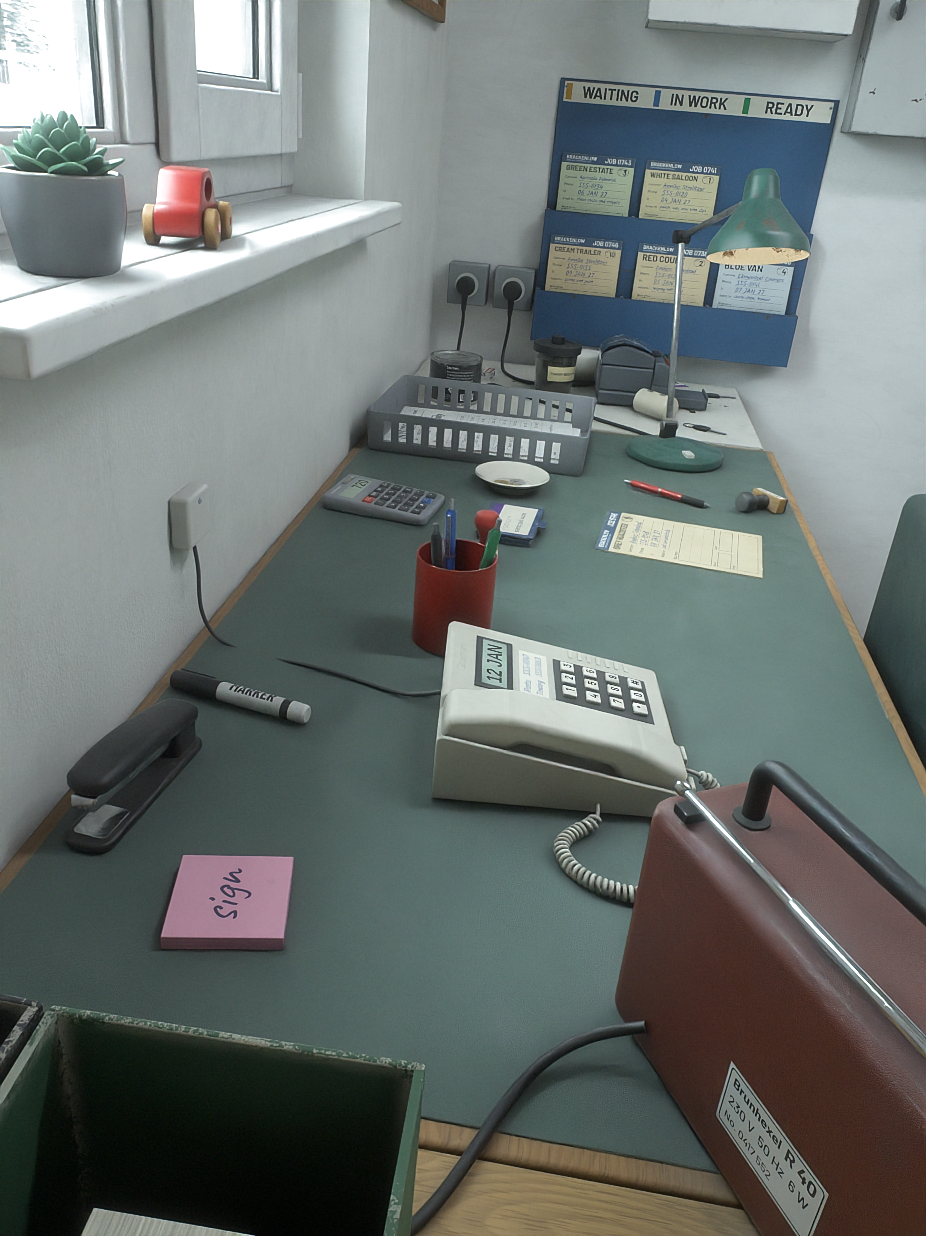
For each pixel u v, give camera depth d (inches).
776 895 17.59
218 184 45.86
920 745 38.00
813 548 51.96
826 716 36.59
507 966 24.58
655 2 68.71
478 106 78.44
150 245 33.43
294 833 28.43
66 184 25.37
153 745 28.48
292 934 24.97
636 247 79.73
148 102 38.00
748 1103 18.44
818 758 34.03
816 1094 16.61
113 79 35.93
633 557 48.81
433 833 28.90
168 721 29.51
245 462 42.38
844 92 74.40
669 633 41.68
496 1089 21.44
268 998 23.14
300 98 53.27
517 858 28.21
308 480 52.96
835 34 68.29
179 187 32.76
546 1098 21.33
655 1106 21.37
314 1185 8.11
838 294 80.62
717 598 45.23
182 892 25.44
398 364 73.92
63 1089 7.85
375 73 55.48
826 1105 16.40
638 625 42.13
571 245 80.23
